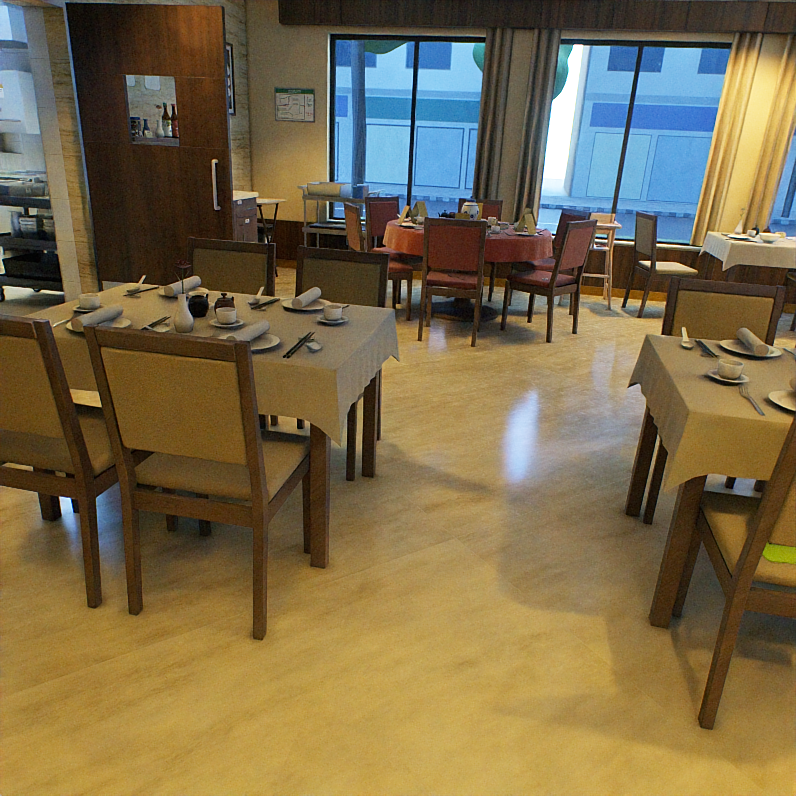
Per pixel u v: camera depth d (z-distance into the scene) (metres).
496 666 1.828
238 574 2.155
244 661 1.799
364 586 2.129
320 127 6.741
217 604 2.012
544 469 2.981
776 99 5.790
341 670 1.785
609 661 1.867
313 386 1.910
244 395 1.586
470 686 1.755
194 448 1.705
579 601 2.112
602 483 2.881
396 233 5.156
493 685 1.762
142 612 1.962
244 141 6.816
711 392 1.855
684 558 1.912
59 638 1.845
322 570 2.197
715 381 1.950
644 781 1.513
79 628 1.886
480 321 5.489
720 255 5.625
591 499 2.742
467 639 1.923
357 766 1.513
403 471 2.894
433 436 3.260
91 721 1.592
